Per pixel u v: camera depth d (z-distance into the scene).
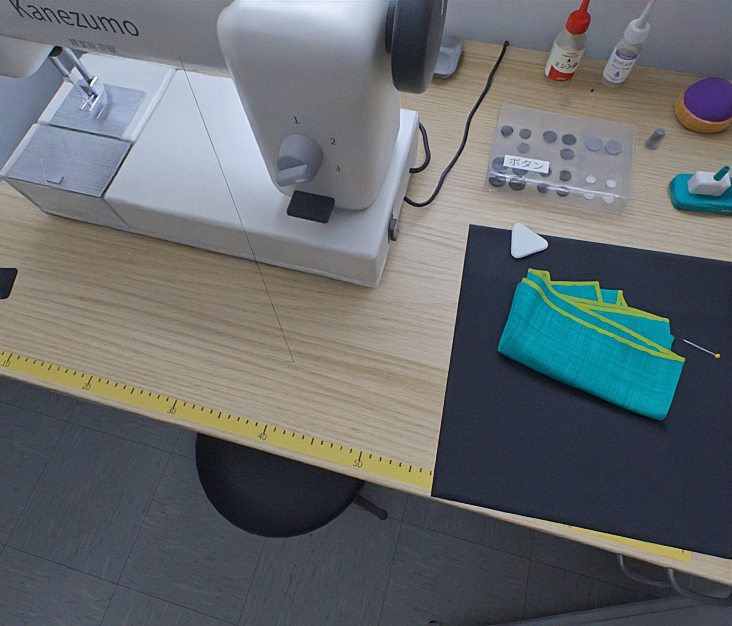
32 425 1.257
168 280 0.542
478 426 0.465
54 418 1.262
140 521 1.156
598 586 1.066
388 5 0.312
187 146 0.512
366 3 0.303
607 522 0.428
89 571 1.119
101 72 0.561
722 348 0.485
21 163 0.512
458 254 0.540
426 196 0.571
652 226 0.543
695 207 0.540
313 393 0.485
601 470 0.445
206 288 0.536
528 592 1.067
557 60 0.597
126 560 1.124
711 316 0.499
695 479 0.439
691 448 0.450
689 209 0.545
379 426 0.470
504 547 1.103
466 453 0.456
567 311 0.492
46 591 1.106
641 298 0.510
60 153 0.516
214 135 0.517
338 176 0.406
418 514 1.137
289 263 0.521
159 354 0.508
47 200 0.534
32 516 1.170
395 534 1.123
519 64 0.648
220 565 1.112
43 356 0.512
